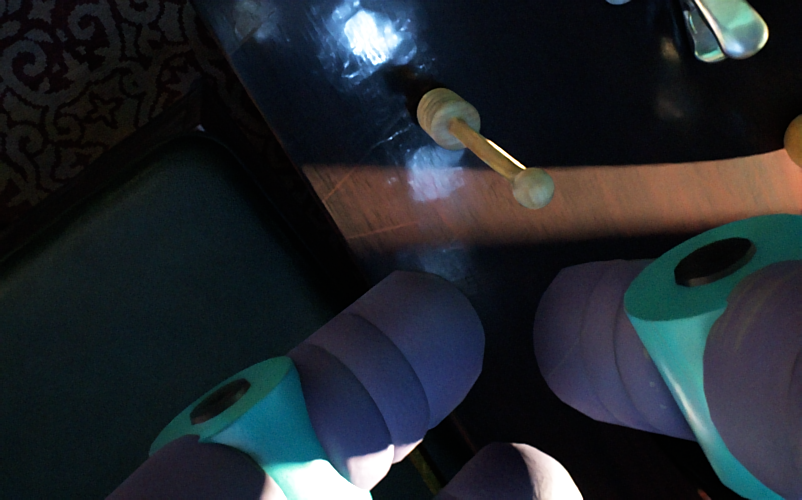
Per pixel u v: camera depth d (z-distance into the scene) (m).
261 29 0.325
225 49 0.324
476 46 0.341
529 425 0.390
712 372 0.055
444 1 0.334
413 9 0.333
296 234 0.580
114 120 0.915
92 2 0.881
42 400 0.535
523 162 0.357
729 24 0.326
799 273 0.053
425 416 0.070
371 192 0.349
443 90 0.340
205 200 0.525
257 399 0.063
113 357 0.535
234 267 0.537
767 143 0.374
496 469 0.076
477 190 0.356
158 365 0.541
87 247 0.520
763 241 0.062
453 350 0.072
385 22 0.332
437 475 0.430
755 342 0.051
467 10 0.336
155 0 0.891
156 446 0.066
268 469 0.061
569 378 0.074
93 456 0.548
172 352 0.541
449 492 0.076
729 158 0.373
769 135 0.373
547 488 0.074
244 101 0.933
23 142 0.904
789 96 0.370
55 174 0.919
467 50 0.340
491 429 0.387
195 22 0.903
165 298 0.532
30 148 0.907
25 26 0.876
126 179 0.530
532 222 0.365
